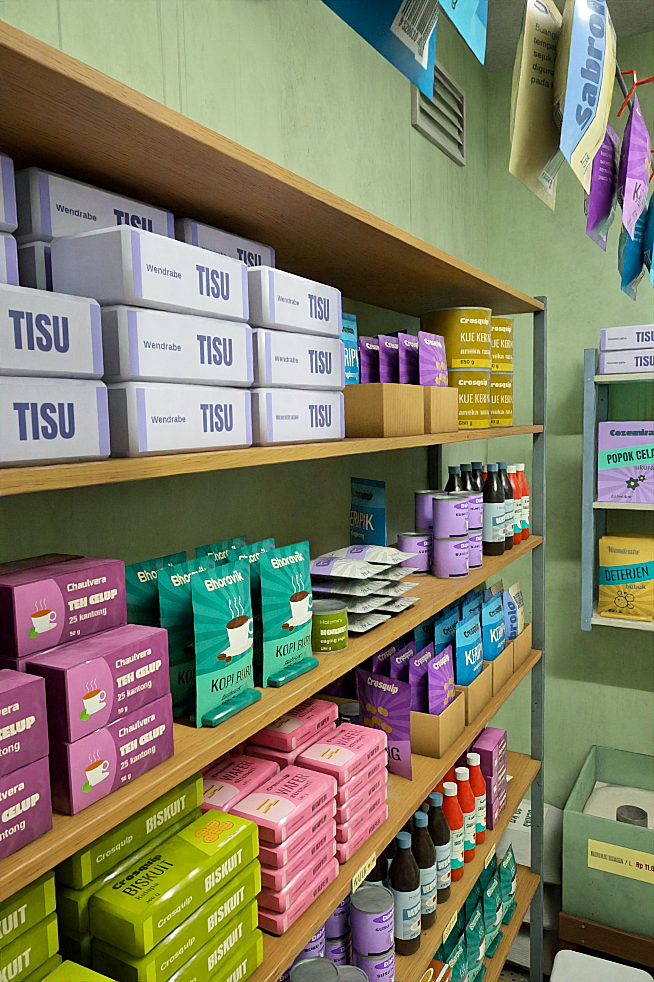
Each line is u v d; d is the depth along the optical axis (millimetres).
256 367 863
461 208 2350
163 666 723
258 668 965
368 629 1164
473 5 479
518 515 1874
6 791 569
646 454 2170
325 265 1312
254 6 1351
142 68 1109
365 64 1742
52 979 693
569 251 2468
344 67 1654
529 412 2587
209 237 930
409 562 1548
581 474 2522
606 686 2551
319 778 1037
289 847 938
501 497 1731
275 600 917
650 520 2429
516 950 2376
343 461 1705
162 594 822
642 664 2486
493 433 1588
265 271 851
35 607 658
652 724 2490
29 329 576
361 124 1734
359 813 1119
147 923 716
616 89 2351
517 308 1905
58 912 760
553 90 768
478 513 1586
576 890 2158
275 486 1459
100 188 778
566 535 2567
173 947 748
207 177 822
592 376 2203
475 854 1643
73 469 593
